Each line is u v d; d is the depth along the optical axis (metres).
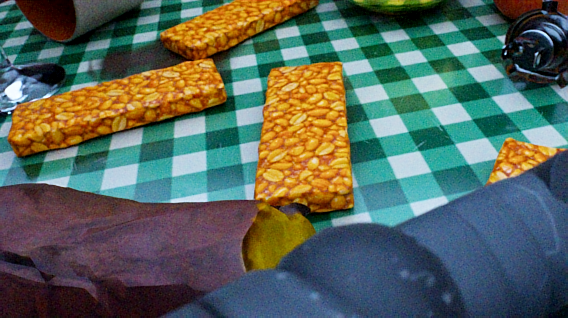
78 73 0.392
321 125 0.286
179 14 0.466
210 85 0.330
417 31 0.400
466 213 0.055
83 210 0.182
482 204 0.056
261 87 0.352
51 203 0.185
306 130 0.283
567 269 0.055
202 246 0.165
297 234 0.188
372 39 0.395
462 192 0.256
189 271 0.162
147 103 0.319
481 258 0.051
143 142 0.313
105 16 0.436
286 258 0.050
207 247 0.164
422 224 0.052
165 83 0.336
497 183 0.060
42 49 0.432
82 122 0.310
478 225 0.054
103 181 0.286
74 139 0.312
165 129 0.322
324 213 0.253
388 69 0.358
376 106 0.323
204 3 0.482
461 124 0.301
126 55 0.408
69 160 0.304
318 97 0.308
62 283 0.164
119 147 0.310
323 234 0.050
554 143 0.280
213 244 0.165
